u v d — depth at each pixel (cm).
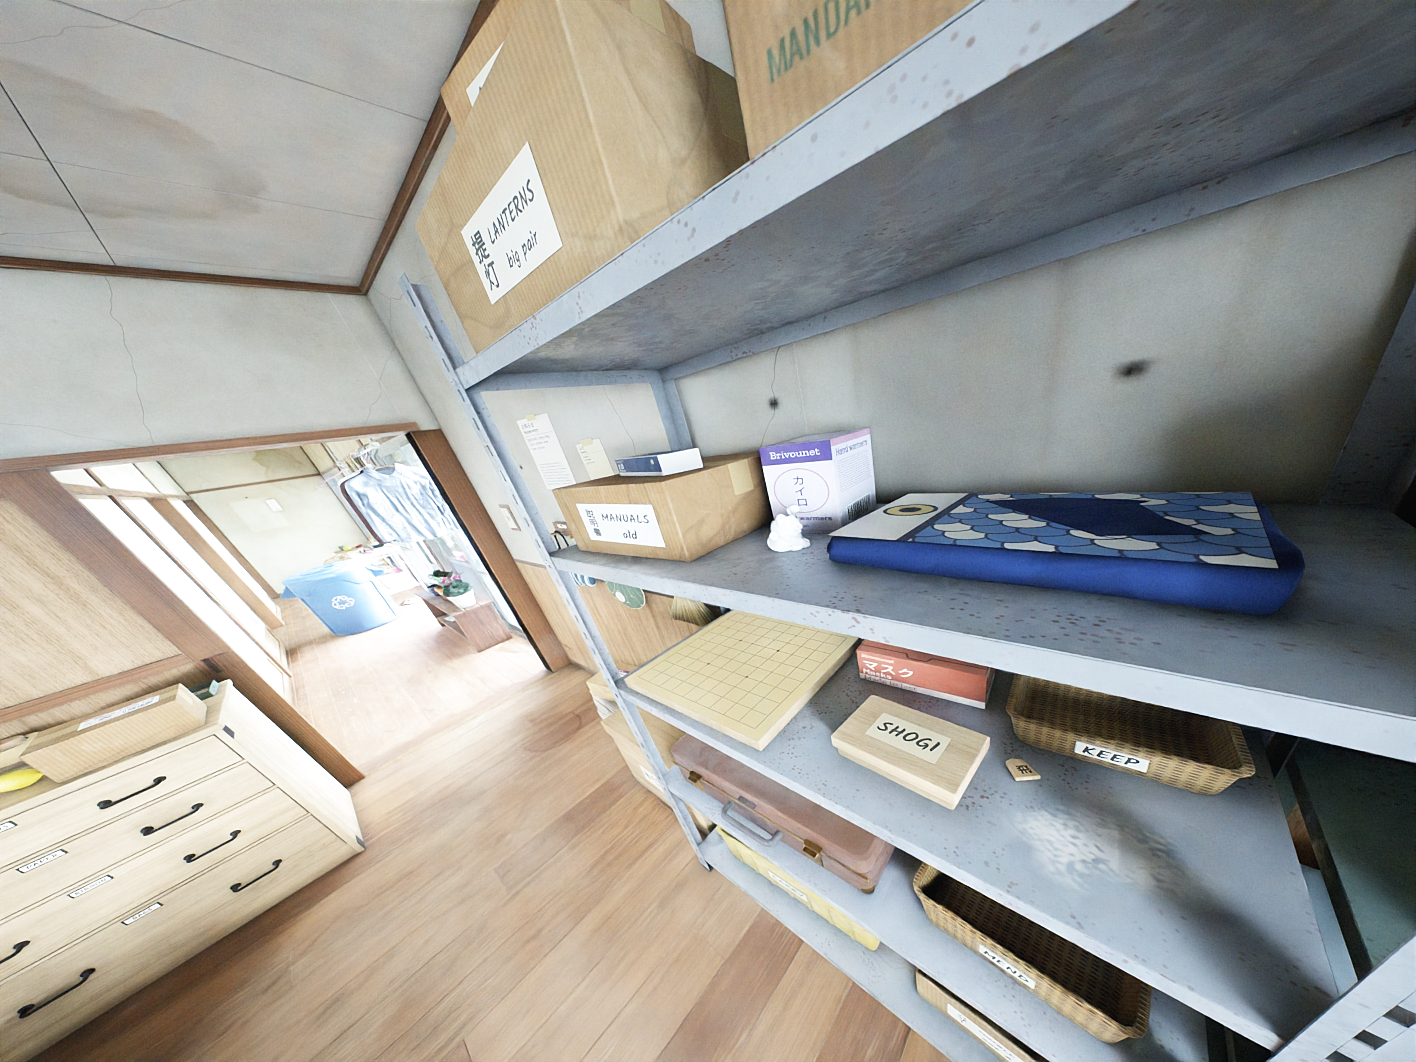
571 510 65.1
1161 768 46.2
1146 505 36.6
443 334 57.4
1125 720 56.4
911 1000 79.7
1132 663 23.0
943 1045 73.6
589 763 164.6
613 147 30.0
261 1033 97.8
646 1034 86.9
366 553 412.5
